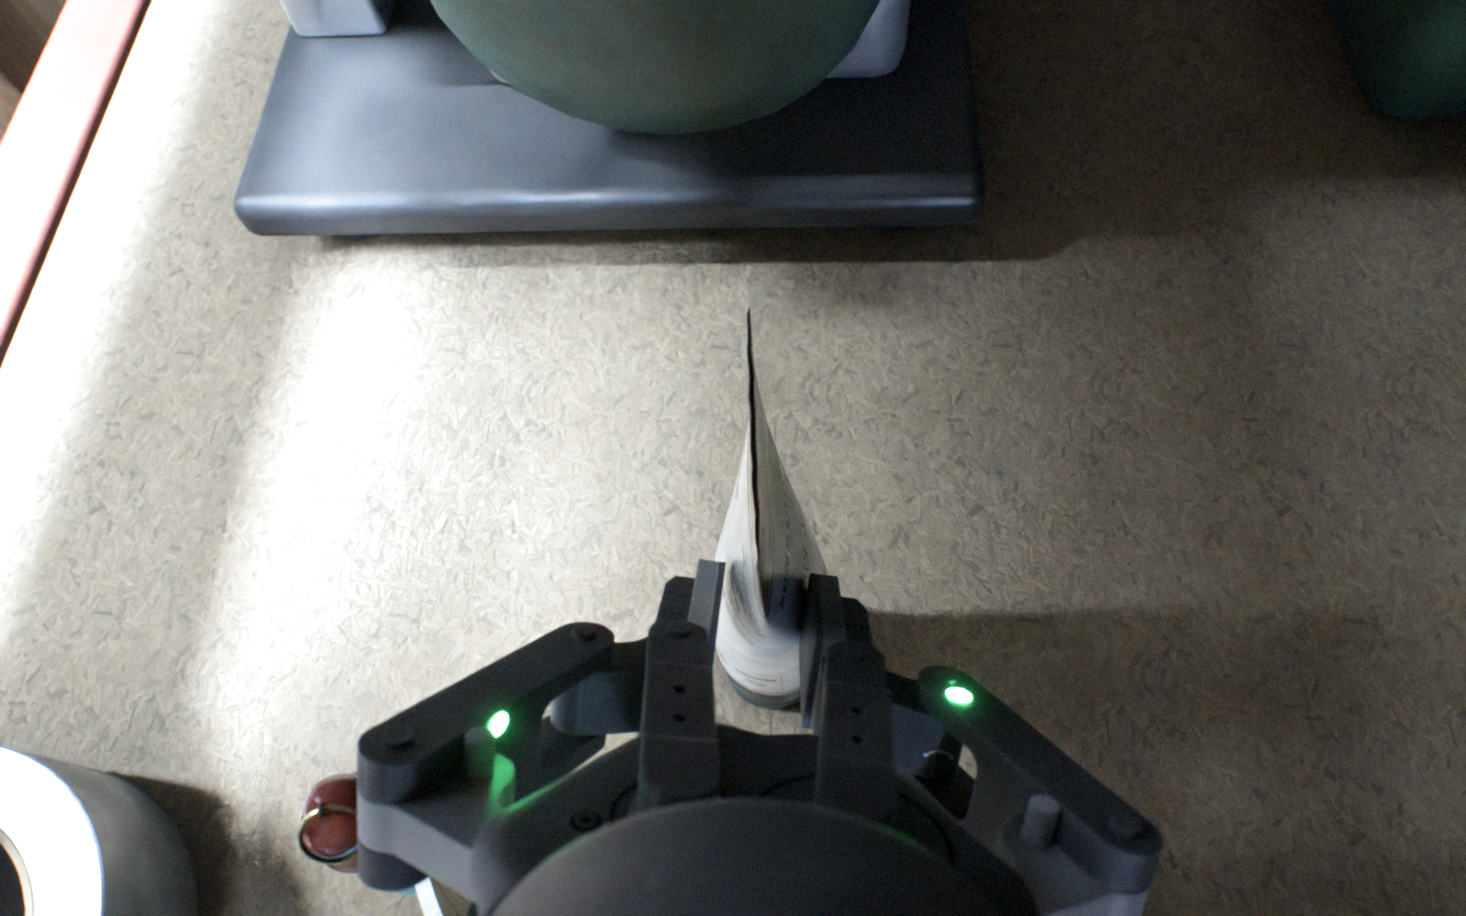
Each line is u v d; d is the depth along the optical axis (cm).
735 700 33.8
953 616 34.7
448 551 36.6
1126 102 44.6
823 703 18.0
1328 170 42.4
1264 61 45.3
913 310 40.3
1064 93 45.0
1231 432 37.3
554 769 19.0
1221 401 37.9
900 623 34.7
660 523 36.7
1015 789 17.4
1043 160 43.3
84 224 44.3
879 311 40.3
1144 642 34.0
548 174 39.0
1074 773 17.4
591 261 42.1
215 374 40.5
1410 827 31.1
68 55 48.8
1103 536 35.7
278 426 39.3
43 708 34.7
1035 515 36.2
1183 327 39.4
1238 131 43.6
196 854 32.4
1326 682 33.1
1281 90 44.5
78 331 41.8
